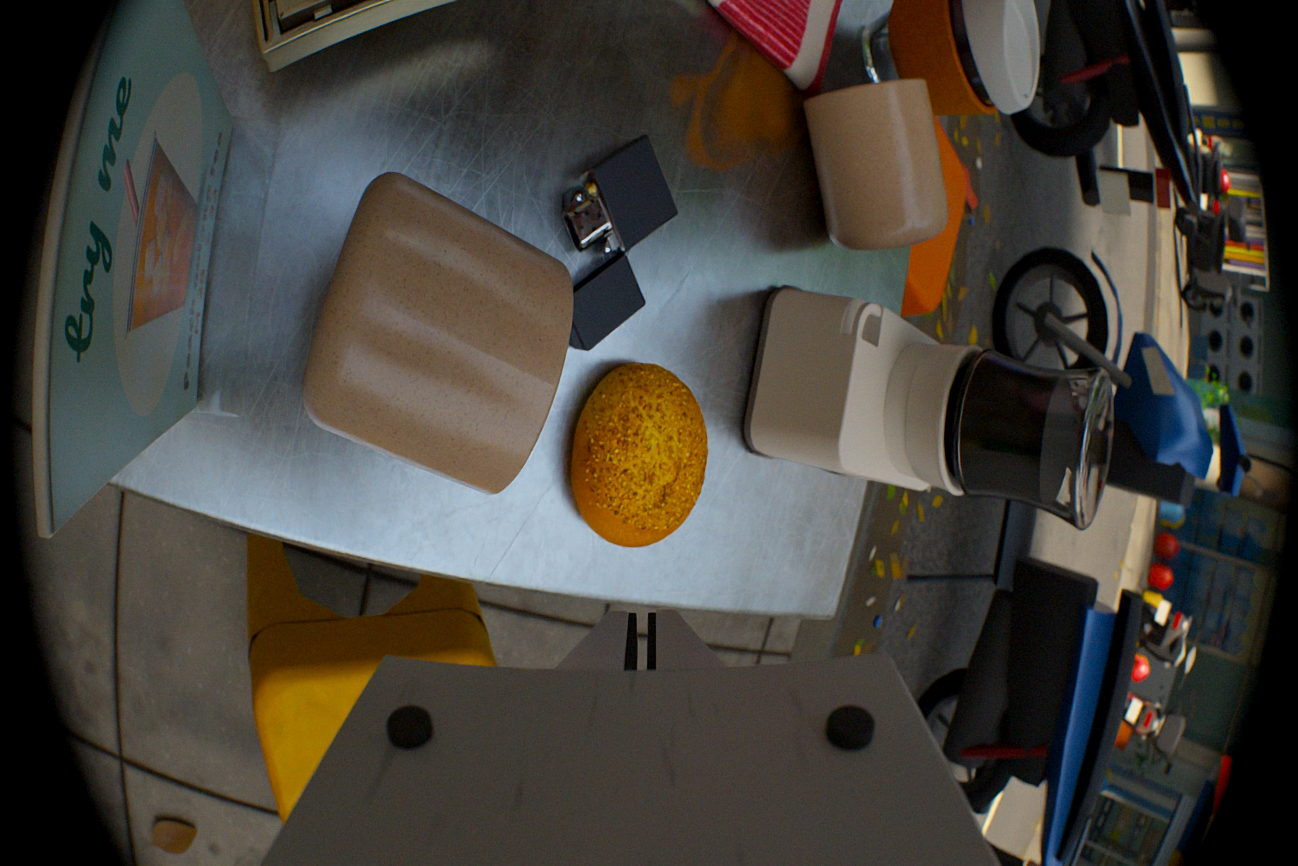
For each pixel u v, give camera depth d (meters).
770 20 0.295
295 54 0.159
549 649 0.914
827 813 0.052
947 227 0.820
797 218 0.345
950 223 0.824
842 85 0.355
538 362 0.186
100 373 0.081
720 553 0.344
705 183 0.306
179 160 0.116
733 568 0.351
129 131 0.075
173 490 0.182
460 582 0.612
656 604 0.325
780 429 0.311
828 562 0.401
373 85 0.209
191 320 0.161
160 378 0.129
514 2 0.236
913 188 0.288
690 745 0.064
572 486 0.276
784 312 0.320
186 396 0.164
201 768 0.601
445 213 0.177
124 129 0.072
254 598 0.490
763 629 1.173
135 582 0.541
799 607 0.391
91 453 0.077
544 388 0.188
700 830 0.052
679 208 0.299
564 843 0.050
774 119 0.326
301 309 0.208
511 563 0.274
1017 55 0.285
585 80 0.261
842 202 0.311
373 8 0.159
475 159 0.240
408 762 0.058
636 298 0.278
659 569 0.322
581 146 0.266
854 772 0.057
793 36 0.305
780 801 0.054
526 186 0.254
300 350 0.210
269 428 0.206
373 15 0.168
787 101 0.329
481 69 0.234
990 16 0.258
